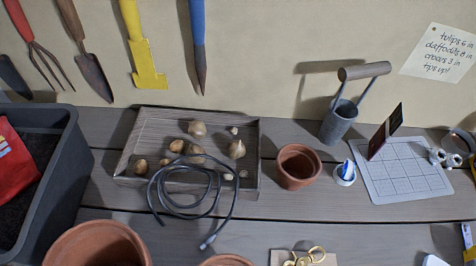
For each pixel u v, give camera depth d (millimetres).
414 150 612
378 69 446
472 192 545
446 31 427
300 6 418
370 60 498
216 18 443
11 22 439
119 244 380
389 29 439
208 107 633
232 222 485
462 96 558
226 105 625
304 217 498
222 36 472
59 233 405
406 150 611
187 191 500
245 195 495
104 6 425
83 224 335
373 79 483
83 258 359
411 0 390
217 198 467
